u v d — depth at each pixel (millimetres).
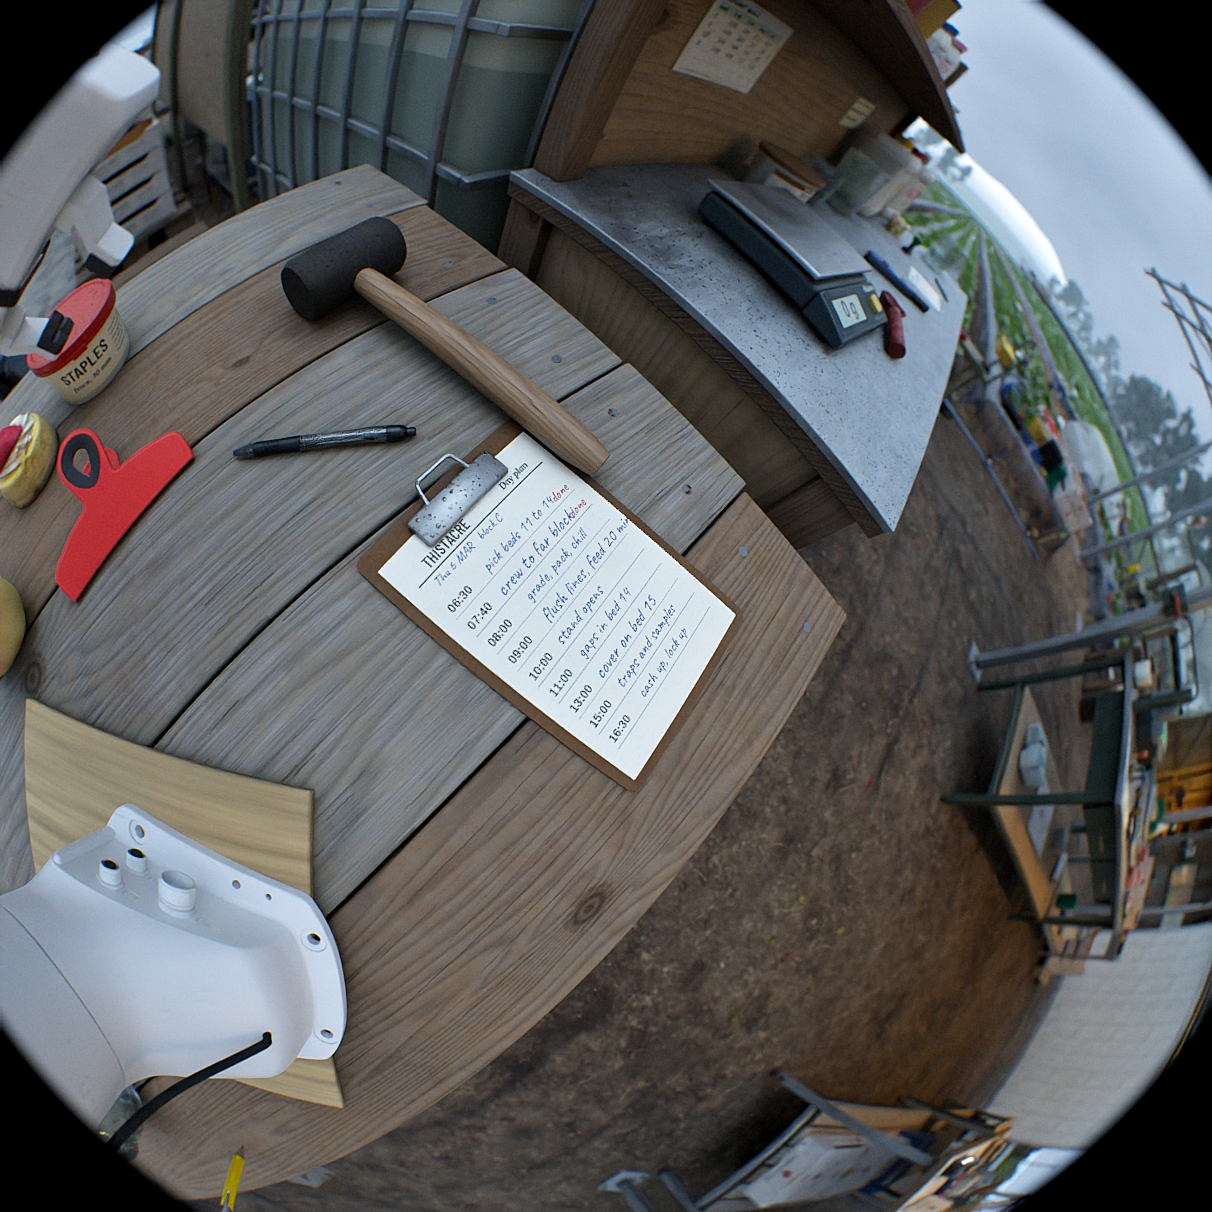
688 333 400
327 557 265
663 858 288
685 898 1060
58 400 187
